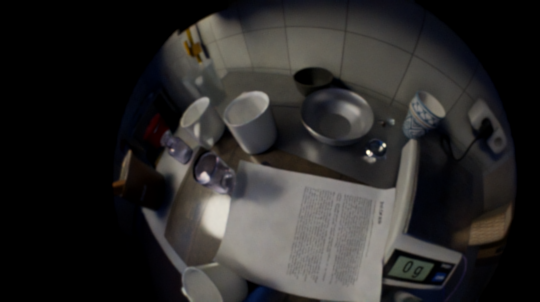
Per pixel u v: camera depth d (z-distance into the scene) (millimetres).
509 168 135
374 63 255
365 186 264
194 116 260
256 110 273
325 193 260
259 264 219
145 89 606
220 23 190
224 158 287
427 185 192
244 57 345
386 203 247
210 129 261
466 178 195
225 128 318
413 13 80
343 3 131
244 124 202
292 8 165
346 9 145
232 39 268
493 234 103
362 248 230
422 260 174
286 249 230
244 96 233
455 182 193
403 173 237
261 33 249
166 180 273
